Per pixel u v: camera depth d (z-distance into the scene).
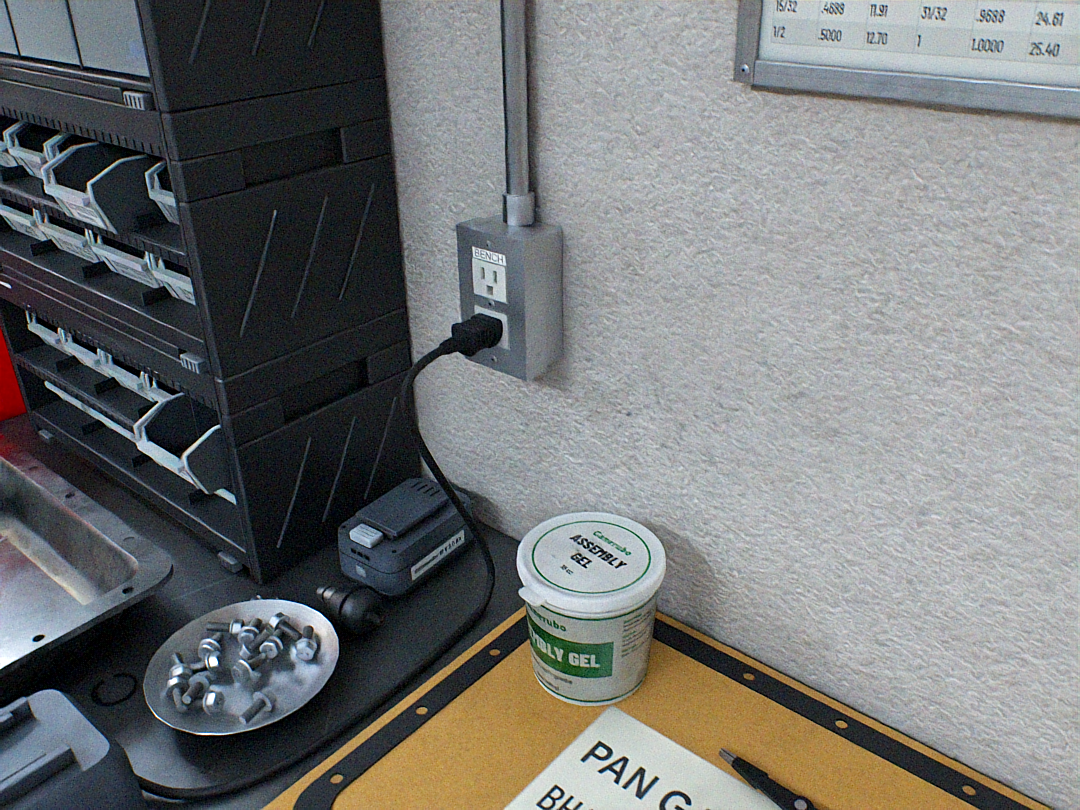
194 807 0.629
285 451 0.810
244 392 0.759
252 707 0.671
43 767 0.556
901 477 0.604
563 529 0.716
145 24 0.620
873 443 0.608
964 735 0.645
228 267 0.714
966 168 0.509
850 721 0.679
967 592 0.603
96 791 0.570
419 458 0.954
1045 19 0.453
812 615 0.694
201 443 0.763
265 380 0.772
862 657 0.678
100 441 1.011
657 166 0.638
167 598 0.822
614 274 0.698
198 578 0.846
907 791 0.627
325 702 0.711
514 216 0.709
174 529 0.915
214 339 0.724
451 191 0.779
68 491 0.864
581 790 0.632
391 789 0.636
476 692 0.713
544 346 0.736
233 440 0.765
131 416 0.909
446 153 0.766
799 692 0.704
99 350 0.943
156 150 0.669
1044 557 0.561
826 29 0.523
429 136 0.772
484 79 0.710
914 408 0.580
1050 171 0.483
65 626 0.700
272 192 0.724
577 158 0.680
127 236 0.750
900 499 0.610
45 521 0.873
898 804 0.618
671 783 0.635
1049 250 0.497
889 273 0.559
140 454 0.961
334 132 0.764
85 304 0.860
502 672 0.731
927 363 0.564
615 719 0.686
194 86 0.651
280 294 0.758
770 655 0.737
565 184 0.696
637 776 0.641
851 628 0.675
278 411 0.791
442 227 0.803
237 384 0.752
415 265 0.845
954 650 0.626
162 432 0.823
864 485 0.624
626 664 0.682
